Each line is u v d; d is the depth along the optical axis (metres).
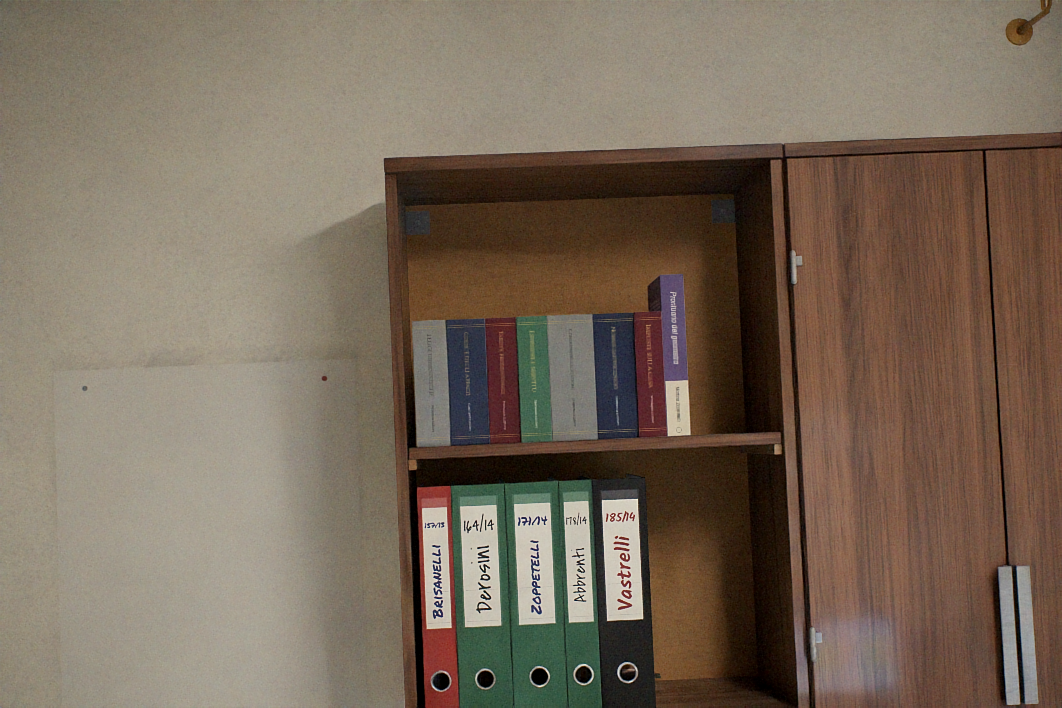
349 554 2.730
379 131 2.769
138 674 2.707
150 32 2.763
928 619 2.399
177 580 2.718
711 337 2.765
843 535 2.401
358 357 2.748
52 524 2.715
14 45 2.754
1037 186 2.438
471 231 2.760
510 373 2.441
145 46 2.762
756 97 2.795
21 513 2.714
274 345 2.744
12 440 2.720
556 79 2.784
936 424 2.414
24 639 2.704
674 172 2.527
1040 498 2.414
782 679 2.521
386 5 2.780
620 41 2.791
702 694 2.566
